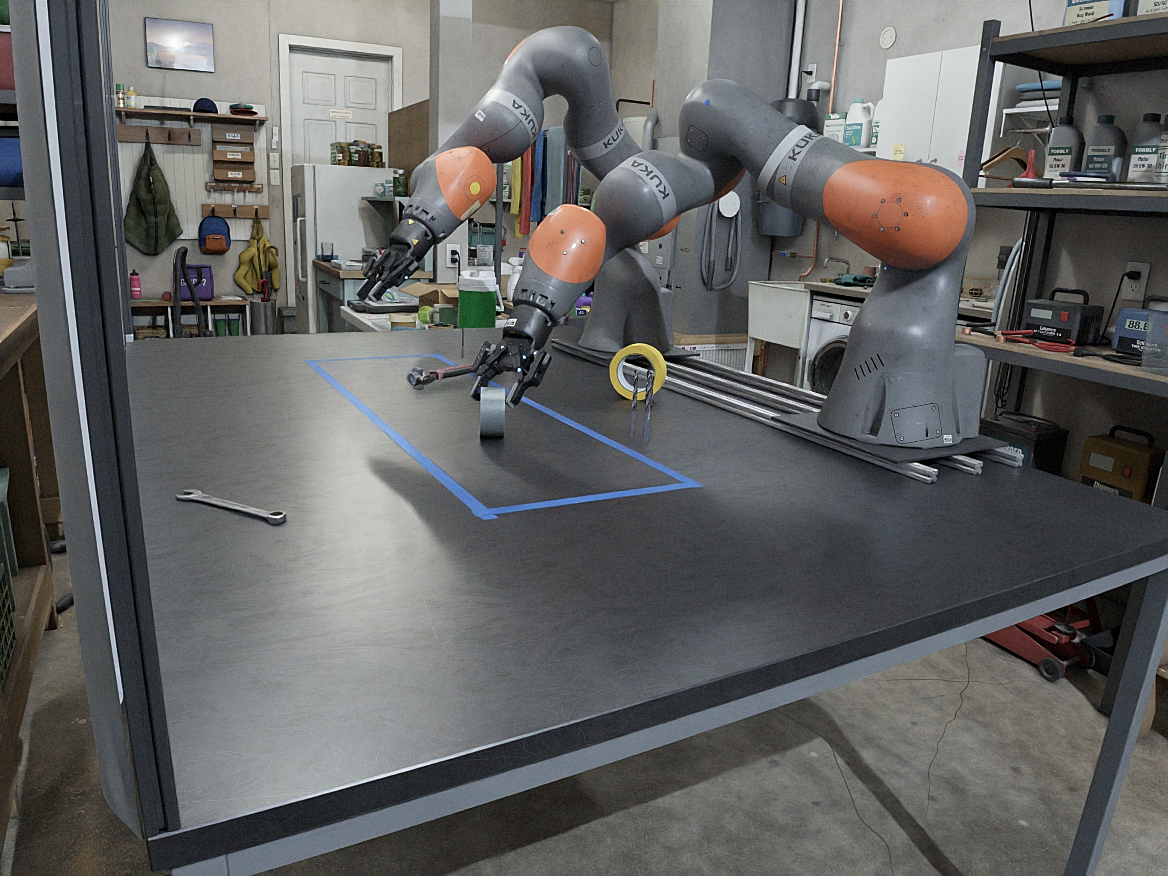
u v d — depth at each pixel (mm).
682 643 719
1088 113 2474
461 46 3802
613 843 1619
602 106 1759
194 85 5913
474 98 6882
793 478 1198
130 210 5866
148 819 460
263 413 1411
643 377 1852
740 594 819
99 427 397
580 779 1803
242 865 509
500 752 575
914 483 1201
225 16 5882
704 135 1447
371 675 646
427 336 2313
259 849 512
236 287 6425
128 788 457
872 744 1969
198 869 495
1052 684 2259
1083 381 2573
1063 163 2417
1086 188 2091
